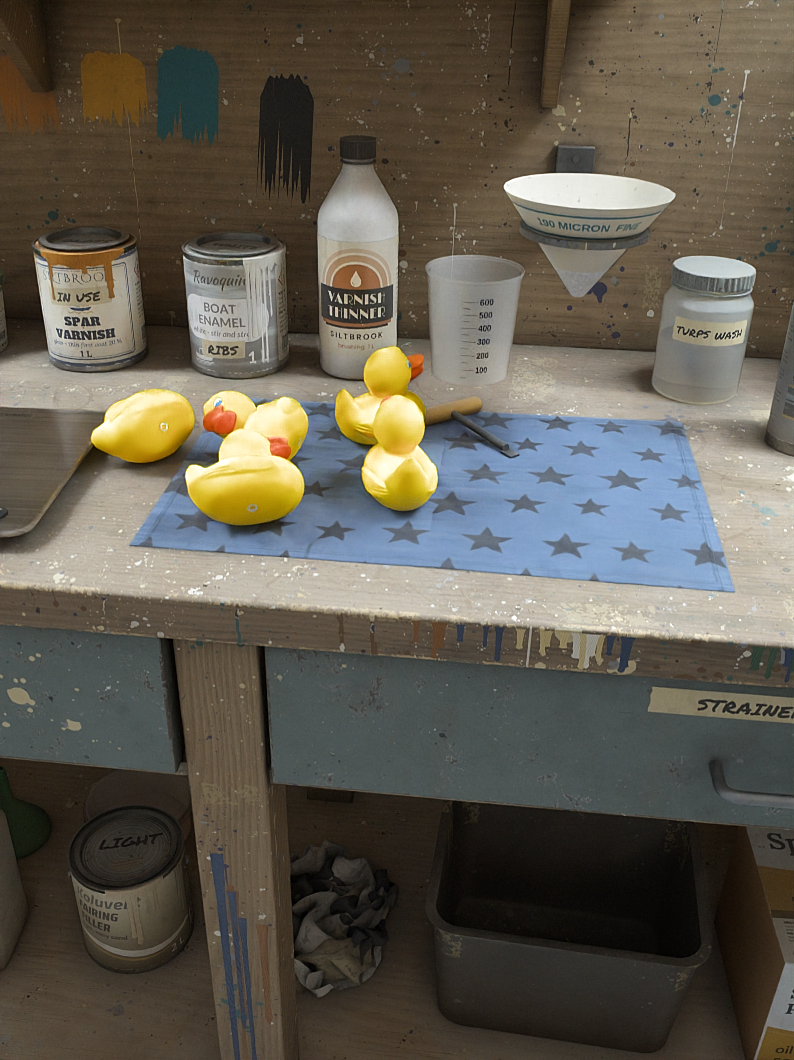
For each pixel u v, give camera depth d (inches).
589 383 44.74
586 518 34.18
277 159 45.81
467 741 32.43
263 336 43.94
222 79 44.38
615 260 36.29
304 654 31.43
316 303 48.92
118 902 48.34
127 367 45.50
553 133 44.00
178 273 48.93
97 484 35.82
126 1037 47.94
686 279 40.88
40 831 57.91
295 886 52.94
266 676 32.08
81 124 45.98
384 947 52.55
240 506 31.99
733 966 50.13
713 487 36.39
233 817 35.71
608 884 53.18
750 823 32.83
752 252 45.52
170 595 29.93
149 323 50.36
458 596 30.10
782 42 41.29
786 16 40.82
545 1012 46.94
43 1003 49.39
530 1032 48.01
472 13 42.04
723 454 38.76
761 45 41.43
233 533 32.99
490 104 43.70
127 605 30.17
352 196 41.05
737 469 37.67
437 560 31.76
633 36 41.80
